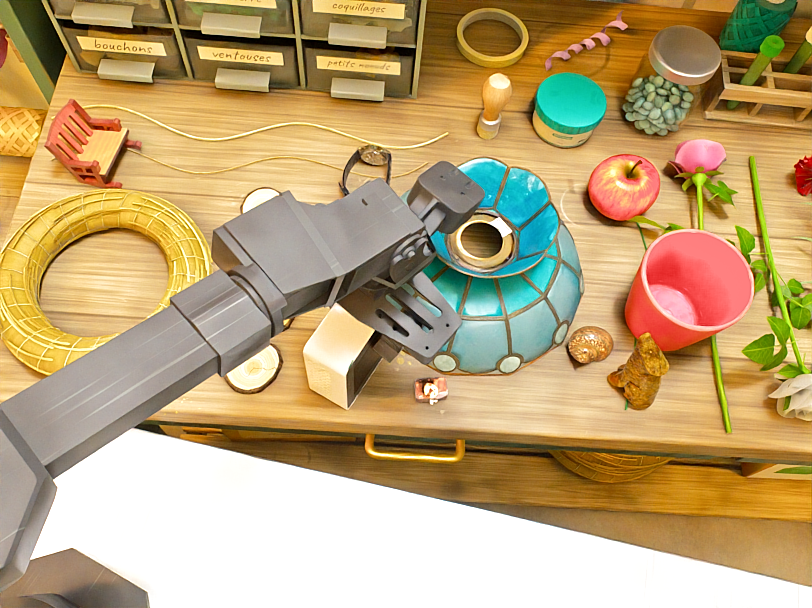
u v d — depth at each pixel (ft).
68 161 2.518
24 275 2.326
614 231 2.667
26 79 3.750
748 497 4.642
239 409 2.297
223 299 1.305
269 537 2.370
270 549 2.355
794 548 5.073
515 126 2.844
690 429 2.362
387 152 2.636
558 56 2.938
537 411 2.356
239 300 1.309
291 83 2.840
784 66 2.844
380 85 2.759
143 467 2.439
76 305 2.412
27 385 2.288
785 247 2.684
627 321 2.486
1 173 4.054
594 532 5.034
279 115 2.795
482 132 2.778
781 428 2.383
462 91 2.902
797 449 2.358
